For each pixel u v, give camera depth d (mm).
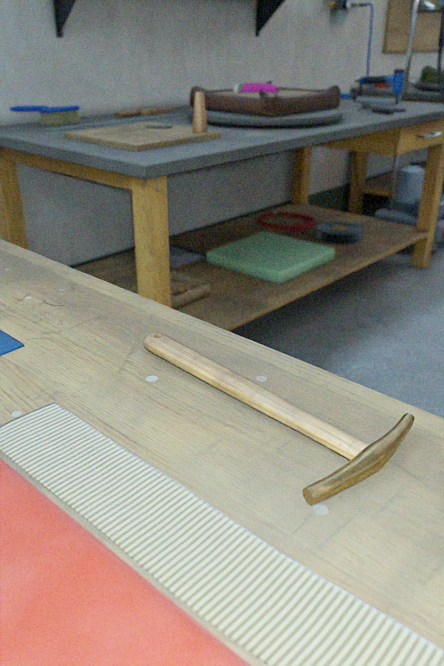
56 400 570
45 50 2277
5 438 513
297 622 355
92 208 2647
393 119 2434
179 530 420
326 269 2616
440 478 472
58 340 681
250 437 519
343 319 2635
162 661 258
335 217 3353
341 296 2865
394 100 2946
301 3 3237
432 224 3111
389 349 2387
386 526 426
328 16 3434
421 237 3060
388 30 3889
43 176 2427
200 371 593
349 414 551
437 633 350
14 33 2174
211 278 2515
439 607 366
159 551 402
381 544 411
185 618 280
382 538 416
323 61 3523
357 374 2211
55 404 561
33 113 2317
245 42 3021
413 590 377
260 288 2419
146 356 648
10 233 2275
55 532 324
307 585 378
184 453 499
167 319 731
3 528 327
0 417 544
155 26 2604
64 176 2497
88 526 425
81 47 2380
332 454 498
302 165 3501
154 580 383
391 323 2601
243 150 1832
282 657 334
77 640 267
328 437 495
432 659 333
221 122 2202
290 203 3625
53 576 298
